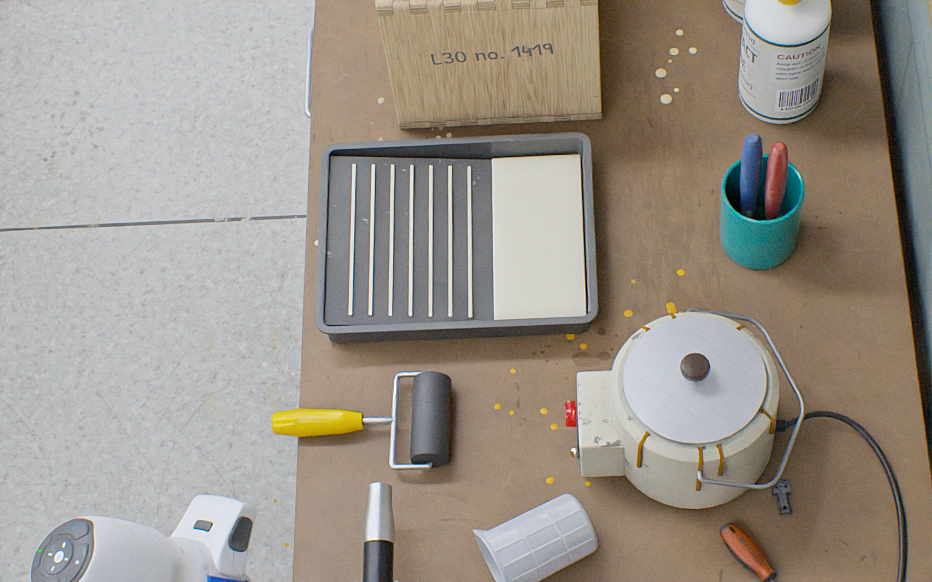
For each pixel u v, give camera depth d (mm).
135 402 3237
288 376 3237
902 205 2361
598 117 2347
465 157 2320
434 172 2306
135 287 3343
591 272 2200
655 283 2244
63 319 3324
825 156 2306
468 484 2143
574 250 2248
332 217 2270
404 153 2314
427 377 2163
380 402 2199
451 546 2110
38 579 1619
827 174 2294
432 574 2096
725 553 2081
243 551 1729
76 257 3381
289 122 3481
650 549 2090
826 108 2338
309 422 2162
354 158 2311
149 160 3466
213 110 3506
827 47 2380
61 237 3403
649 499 2117
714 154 2320
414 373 2187
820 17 2188
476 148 2306
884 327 2193
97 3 3644
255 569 3078
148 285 3343
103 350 3289
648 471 2045
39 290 3356
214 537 1719
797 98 2284
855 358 2178
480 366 2211
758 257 2212
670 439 1983
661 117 2351
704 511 2105
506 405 2185
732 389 1997
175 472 3170
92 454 3198
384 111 2388
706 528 2096
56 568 1613
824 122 2329
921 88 2188
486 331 2205
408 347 2230
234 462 3170
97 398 3246
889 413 2143
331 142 2373
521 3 2150
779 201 2158
